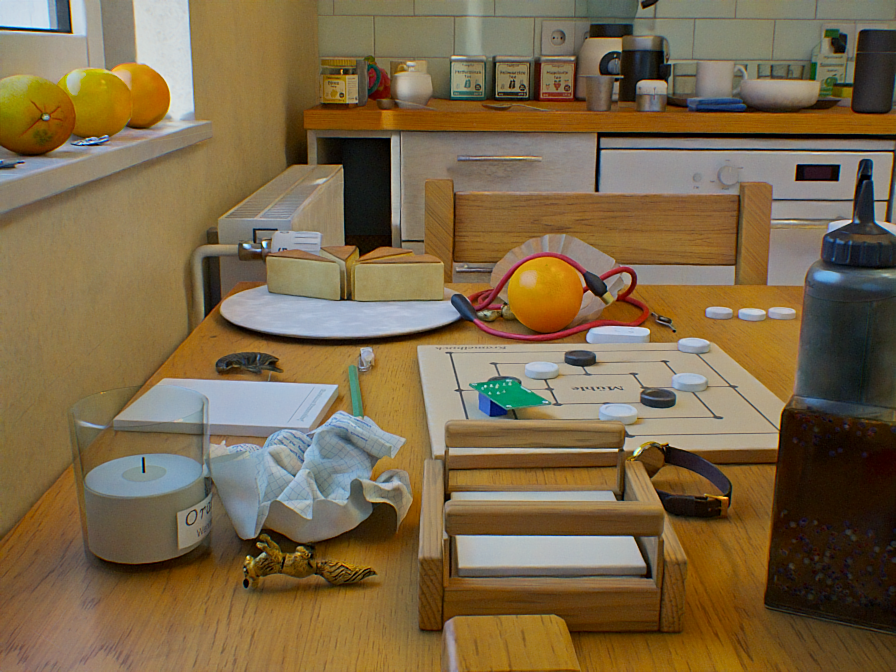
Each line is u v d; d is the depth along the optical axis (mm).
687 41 2700
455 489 637
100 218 1047
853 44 2693
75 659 500
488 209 1349
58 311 936
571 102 2576
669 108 2331
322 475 672
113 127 1103
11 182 773
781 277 2254
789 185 2200
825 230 2228
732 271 2251
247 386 878
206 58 1500
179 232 1356
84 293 1003
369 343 1045
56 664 496
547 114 2145
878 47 2137
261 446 771
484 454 729
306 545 570
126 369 1136
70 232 964
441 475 616
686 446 744
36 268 885
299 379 929
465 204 1349
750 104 2210
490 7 2677
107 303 1071
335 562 568
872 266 624
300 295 1187
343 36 2695
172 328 1325
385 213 2780
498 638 293
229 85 1659
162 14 1395
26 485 867
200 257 1381
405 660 501
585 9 2679
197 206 1452
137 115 1244
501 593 521
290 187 1743
